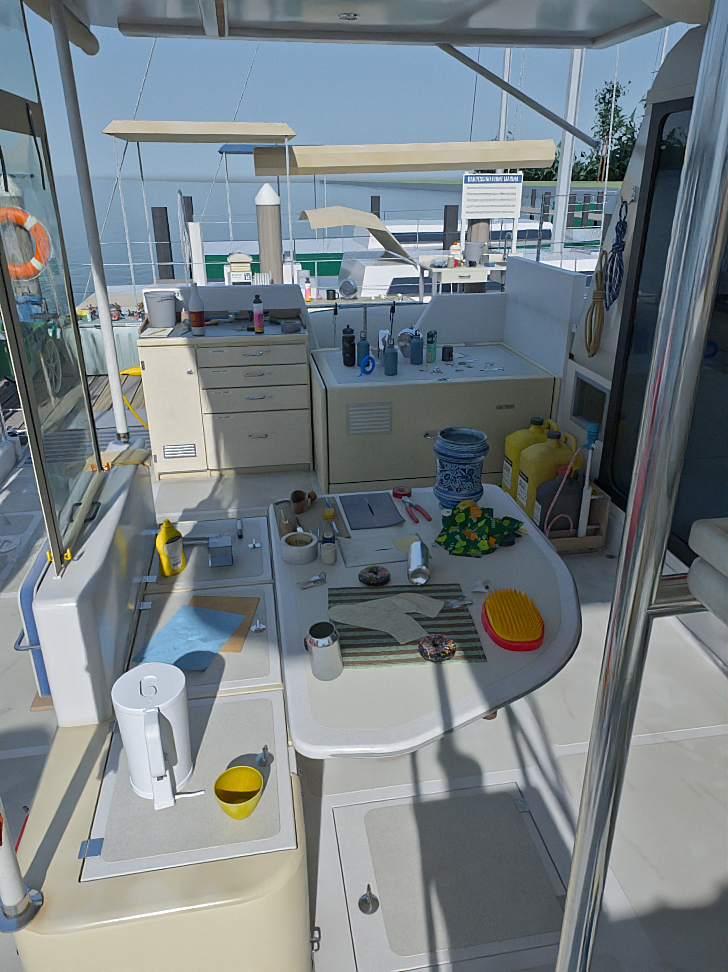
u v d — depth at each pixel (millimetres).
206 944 1331
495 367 4079
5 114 1538
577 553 3396
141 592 2258
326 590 1763
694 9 324
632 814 2015
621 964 1639
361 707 1373
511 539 1962
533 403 3935
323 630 1456
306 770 2162
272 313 4404
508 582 1796
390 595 1733
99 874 1351
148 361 3922
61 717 1697
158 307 4099
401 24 2860
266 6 2560
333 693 1411
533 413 3960
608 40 3071
